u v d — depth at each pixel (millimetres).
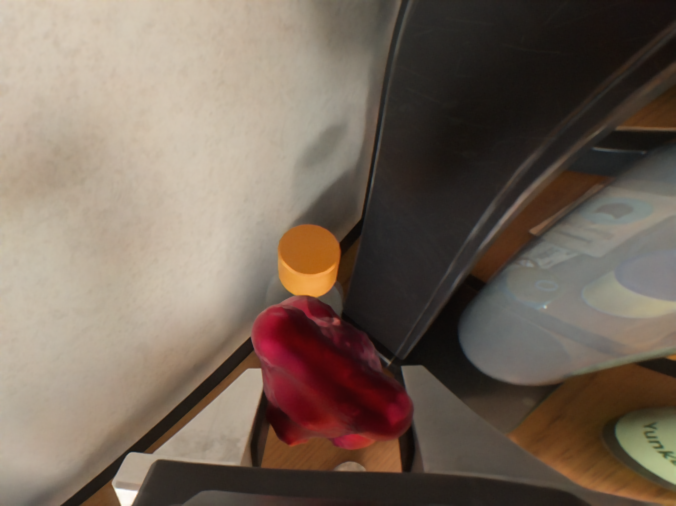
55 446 385
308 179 356
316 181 368
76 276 260
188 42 194
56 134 190
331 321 97
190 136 240
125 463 100
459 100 155
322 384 81
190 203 279
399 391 75
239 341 494
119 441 468
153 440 439
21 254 224
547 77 131
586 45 122
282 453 382
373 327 361
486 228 185
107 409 398
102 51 174
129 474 97
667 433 247
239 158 279
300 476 59
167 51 192
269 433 396
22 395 304
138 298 313
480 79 144
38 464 389
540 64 130
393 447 339
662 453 250
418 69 160
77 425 383
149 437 442
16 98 167
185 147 243
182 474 68
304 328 85
